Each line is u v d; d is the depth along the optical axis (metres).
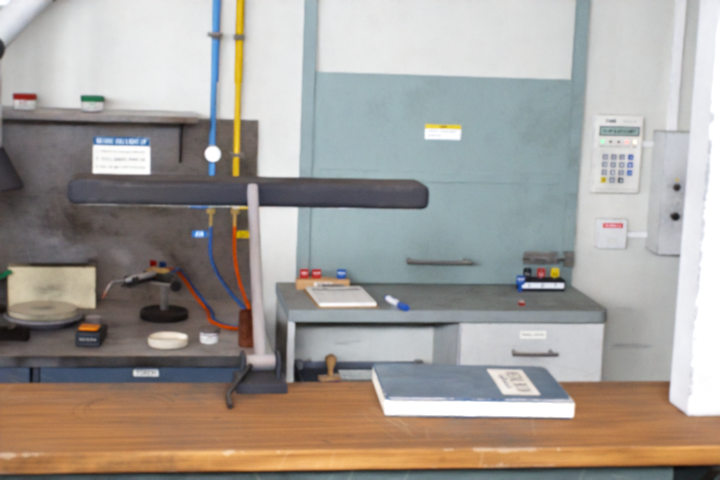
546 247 3.969
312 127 3.803
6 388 1.585
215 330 3.357
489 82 3.864
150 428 1.459
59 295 3.662
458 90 3.855
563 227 3.967
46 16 3.672
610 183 3.956
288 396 1.598
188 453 1.390
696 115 1.566
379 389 1.589
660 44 3.940
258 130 3.792
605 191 3.958
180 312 3.575
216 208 3.808
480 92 3.865
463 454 1.434
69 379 3.244
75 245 3.766
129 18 3.705
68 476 1.502
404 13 3.815
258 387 1.601
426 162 3.875
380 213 3.879
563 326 3.664
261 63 3.778
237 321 3.606
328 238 3.868
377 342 3.958
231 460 1.397
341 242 3.875
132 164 3.751
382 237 3.891
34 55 3.683
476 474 1.574
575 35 3.894
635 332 4.072
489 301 3.735
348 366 3.914
